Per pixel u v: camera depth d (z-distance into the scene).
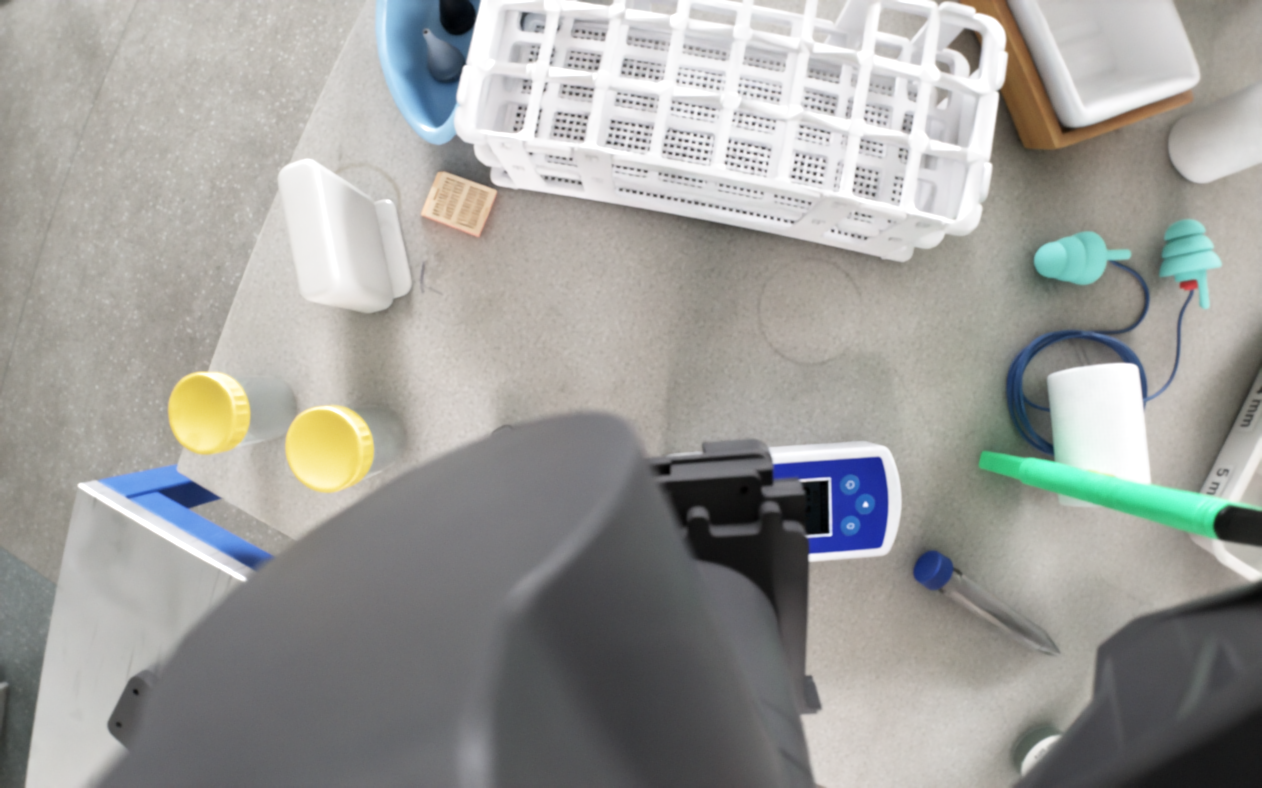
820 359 0.300
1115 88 0.254
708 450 0.164
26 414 1.204
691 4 0.251
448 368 0.313
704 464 0.156
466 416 0.314
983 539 0.302
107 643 0.359
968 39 0.280
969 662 0.308
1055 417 0.270
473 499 0.056
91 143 1.139
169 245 1.145
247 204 1.126
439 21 0.296
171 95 1.119
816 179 0.286
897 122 0.249
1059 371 0.292
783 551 0.143
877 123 0.288
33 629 1.252
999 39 0.216
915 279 0.293
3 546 1.239
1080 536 0.298
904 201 0.225
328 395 0.319
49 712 0.369
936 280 0.293
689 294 0.302
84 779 0.372
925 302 0.294
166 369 1.167
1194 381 0.286
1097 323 0.288
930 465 0.301
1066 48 0.256
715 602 0.130
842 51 0.221
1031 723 0.308
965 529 0.302
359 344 0.315
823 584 0.309
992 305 0.292
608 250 0.303
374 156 0.306
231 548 0.375
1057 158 0.282
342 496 0.323
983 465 0.293
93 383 1.183
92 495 0.350
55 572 1.232
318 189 0.244
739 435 0.306
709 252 0.299
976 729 0.310
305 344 0.317
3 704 1.272
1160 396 0.288
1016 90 0.262
